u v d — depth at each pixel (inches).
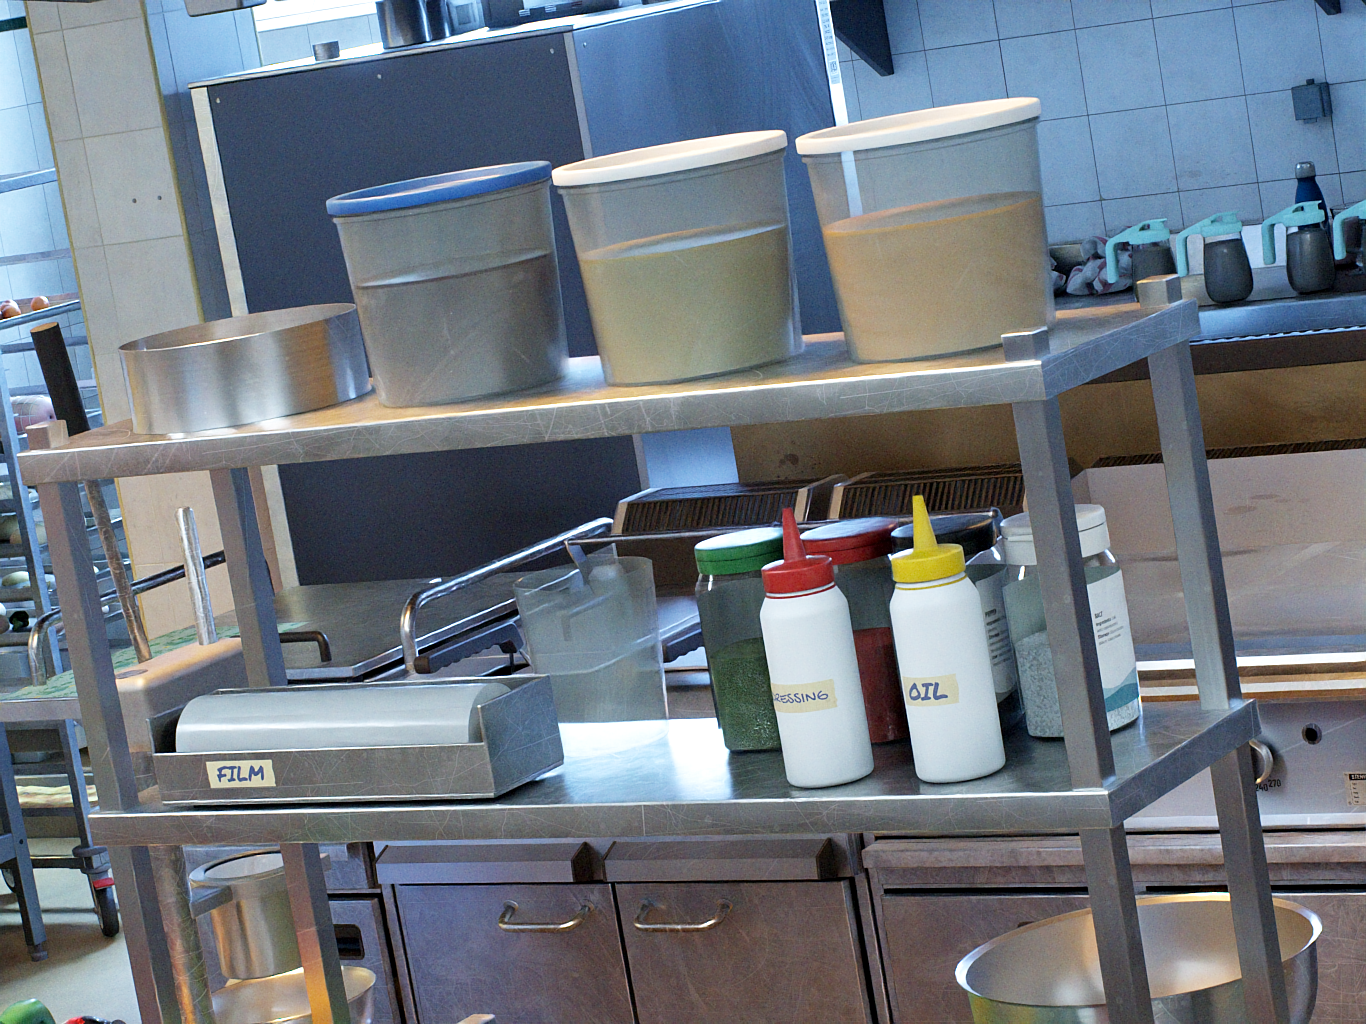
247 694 130.16
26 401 332.26
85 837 330.77
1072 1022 124.25
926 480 235.65
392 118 275.83
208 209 288.26
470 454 278.57
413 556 283.14
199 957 145.20
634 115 272.16
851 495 238.22
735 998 215.96
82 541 130.97
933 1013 209.44
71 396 144.37
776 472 252.81
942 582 115.04
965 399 111.36
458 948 225.31
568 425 118.63
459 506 280.05
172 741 131.17
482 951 224.45
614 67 270.46
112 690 131.77
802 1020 213.95
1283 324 328.65
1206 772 200.37
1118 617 118.81
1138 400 238.30
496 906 223.21
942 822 114.77
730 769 122.58
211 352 127.22
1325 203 343.13
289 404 127.81
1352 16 349.94
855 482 240.55
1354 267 345.61
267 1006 153.29
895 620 115.67
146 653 147.36
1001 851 203.60
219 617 262.07
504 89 270.42
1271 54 354.71
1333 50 351.56
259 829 128.42
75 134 289.42
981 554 220.51
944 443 245.93
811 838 210.60
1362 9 349.32
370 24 405.43
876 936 211.35
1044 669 118.63
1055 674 112.10
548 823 122.24
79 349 425.31
